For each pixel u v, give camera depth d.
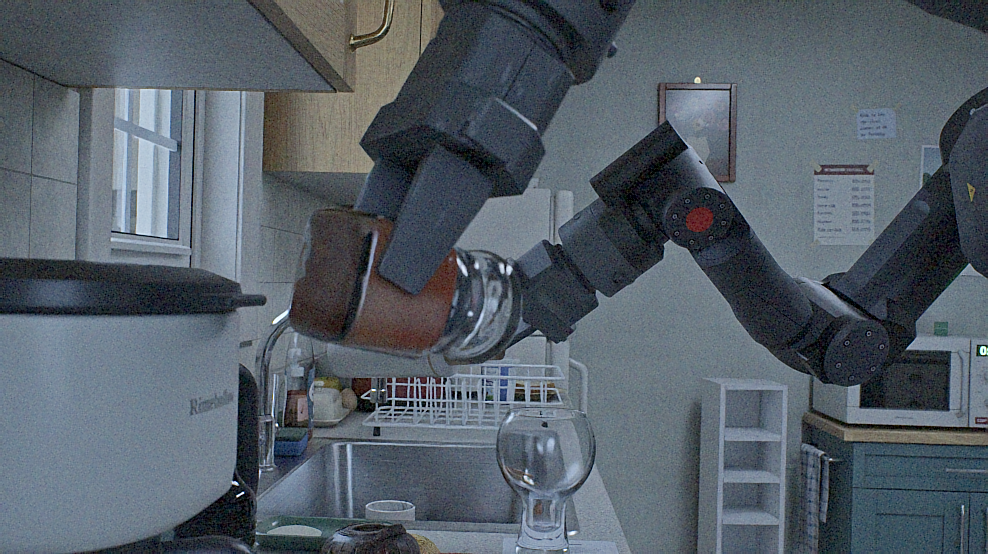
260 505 1.275
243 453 0.961
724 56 3.299
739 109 3.297
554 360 2.664
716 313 3.298
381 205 0.481
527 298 0.968
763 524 3.002
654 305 3.304
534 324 0.997
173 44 0.855
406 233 0.410
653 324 3.304
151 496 0.418
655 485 3.303
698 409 3.299
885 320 1.022
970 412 2.878
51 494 0.390
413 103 0.436
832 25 3.288
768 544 3.091
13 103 0.954
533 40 0.429
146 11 0.749
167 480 0.425
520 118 0.407
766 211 3.293
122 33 0.821
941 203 1.038
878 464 2.865
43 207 1.019
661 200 0.923
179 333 0.431
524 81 0.426
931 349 2.881
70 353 0.392
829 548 3.048
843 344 1.010
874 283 1.050
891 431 2.852
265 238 1.896
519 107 0.426
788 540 3.288
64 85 1.059
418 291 0.413
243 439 0.960
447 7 0.485
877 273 1.052
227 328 0.479
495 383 1.922
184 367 0.435
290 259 2.104
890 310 1.032
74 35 0.832
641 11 3.308
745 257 0.976
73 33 0.826
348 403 2.084
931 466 2.860
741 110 3.297
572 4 0.434
